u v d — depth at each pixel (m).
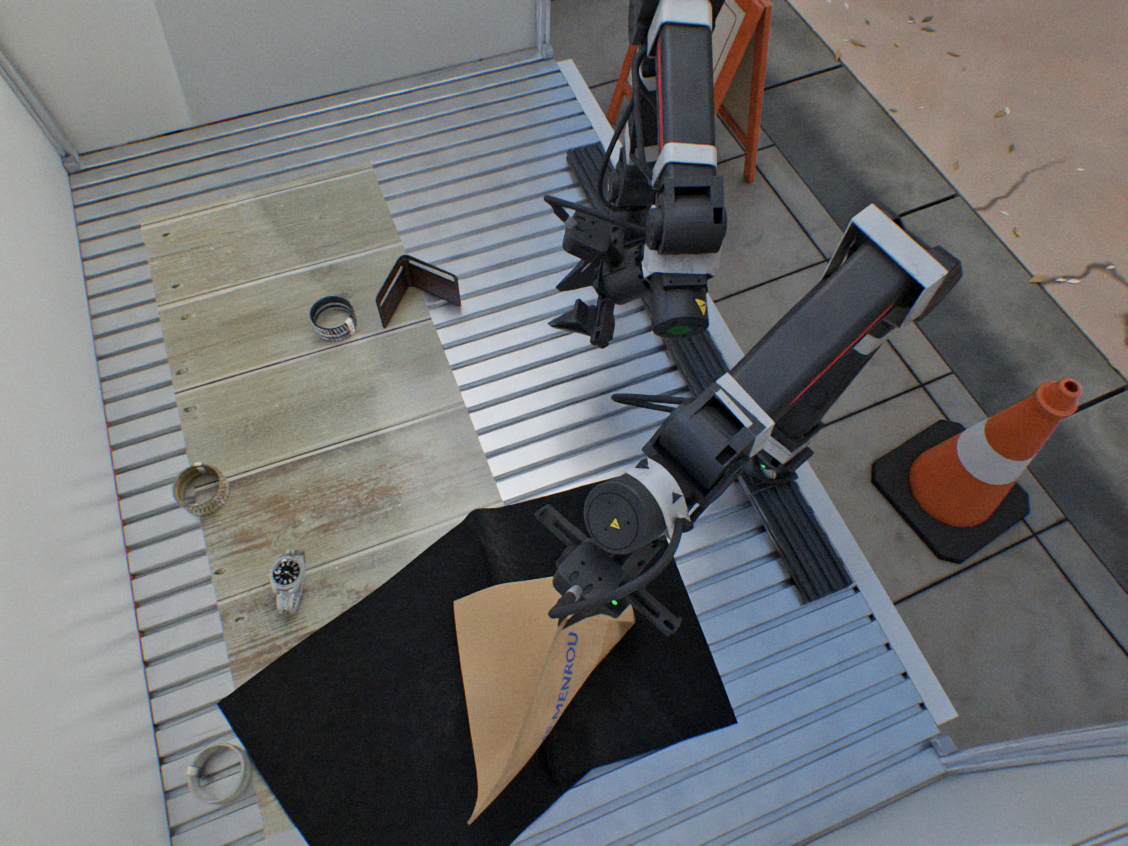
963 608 1.812
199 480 1.032
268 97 1.333
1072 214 2.383
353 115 1.350
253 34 1.231
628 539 0.648
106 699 0.803
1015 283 2.254
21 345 0.881
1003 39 2.749
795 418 0.876
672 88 0.798
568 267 1.226
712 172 0.799
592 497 0.662
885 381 2.088
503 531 1.004
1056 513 1.928
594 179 1.273
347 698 0.910
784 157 2.463
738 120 2.275
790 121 2.532
